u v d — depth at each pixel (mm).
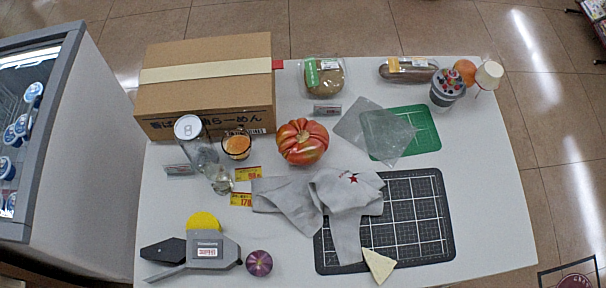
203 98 780
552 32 2080
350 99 918
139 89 797
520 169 1610
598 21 1935
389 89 932
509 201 776
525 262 701
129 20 2146
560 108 1780
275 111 873
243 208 787
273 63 820
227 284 705
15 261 1014
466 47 1986
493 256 715
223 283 706
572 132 1702
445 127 876
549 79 1880
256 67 815
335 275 714
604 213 1460
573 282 1307
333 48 1977
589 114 1758
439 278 700
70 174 875
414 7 2144
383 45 1986
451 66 969
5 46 929
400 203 783
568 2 2261
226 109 772
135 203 1318
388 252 731
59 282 920
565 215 1477
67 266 916
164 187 810
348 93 927
